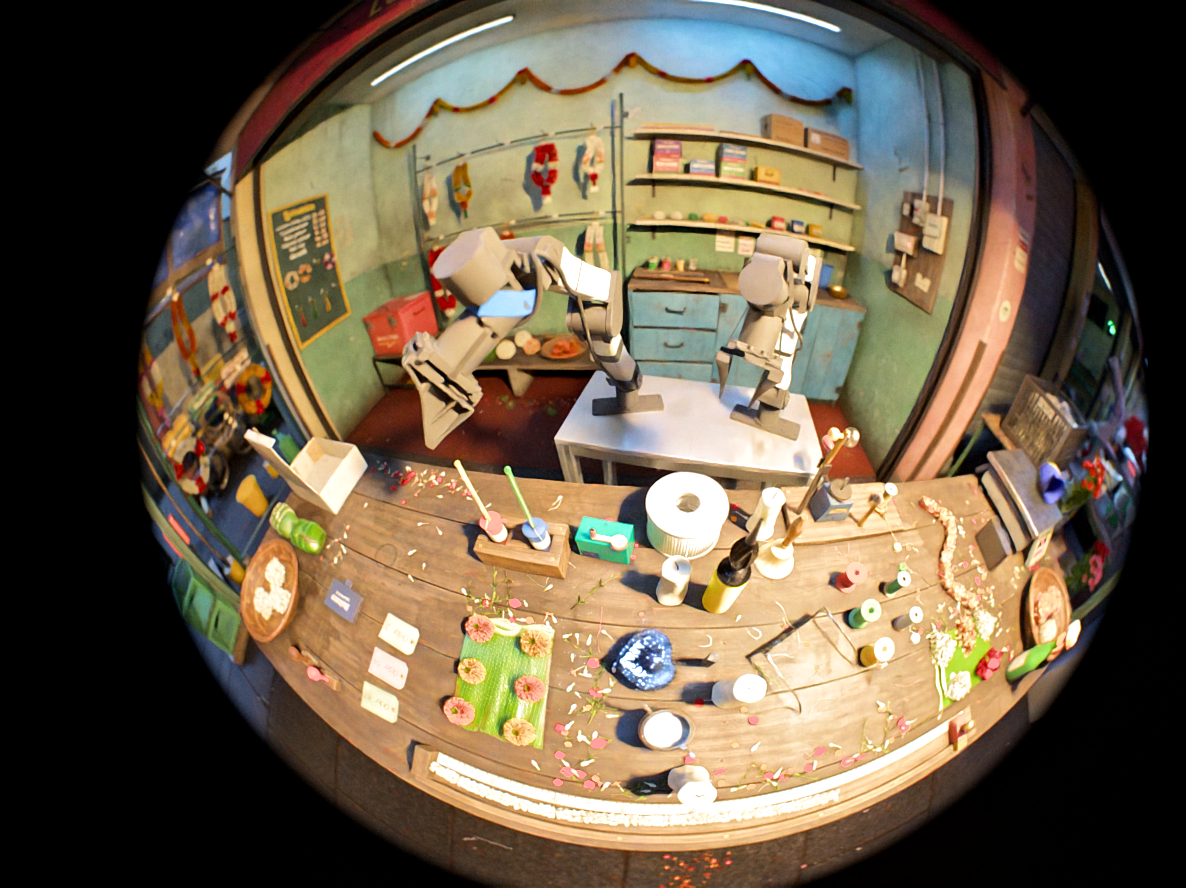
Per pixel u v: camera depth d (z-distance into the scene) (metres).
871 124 1.056
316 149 0.780
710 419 0.880
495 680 0.357
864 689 0.305
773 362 0.416
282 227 0.831
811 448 0.780
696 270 1.944
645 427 0.856
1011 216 0.411
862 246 1.628
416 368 0.268
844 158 1.261
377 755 0.147
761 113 1.315
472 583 0.508
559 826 0.134
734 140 1.384
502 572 0.537
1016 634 0.209
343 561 0.474
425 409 0.308
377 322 1.889
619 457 0.815
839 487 0.575
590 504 0.680
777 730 0.286
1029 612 0.205
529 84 1.227
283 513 0.472
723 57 1.060
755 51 0.982
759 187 1.590
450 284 0.246
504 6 0.506
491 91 1.224
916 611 0.357
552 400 2.214
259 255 0.719
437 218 1.841
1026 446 0.634
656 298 1.764
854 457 1.727
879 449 1.588
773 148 1.417
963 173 0.572
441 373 0.300
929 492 0.636
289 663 0.197
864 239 1.585
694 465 0.778
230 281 1.095
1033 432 0.581
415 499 0.657
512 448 1.832
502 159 1.597
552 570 0.512
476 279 0.255
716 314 1.794
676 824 0.147
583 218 1.896
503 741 0.268
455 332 0.295
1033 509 0.362
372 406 2.164
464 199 1.580
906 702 0.247
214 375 0.976
